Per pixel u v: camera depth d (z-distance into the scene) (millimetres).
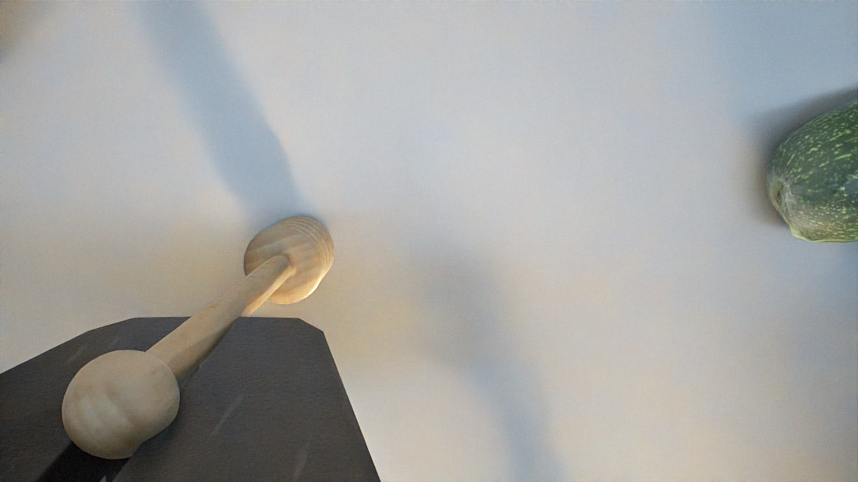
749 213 169
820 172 138
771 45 162
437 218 168
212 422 65
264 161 164
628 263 171
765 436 180
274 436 63
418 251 169
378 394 175
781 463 181
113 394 59
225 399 70
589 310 173
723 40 162
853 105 143
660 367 176
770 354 176
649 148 166
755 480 182
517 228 168
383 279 170
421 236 168
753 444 180
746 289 173
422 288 171
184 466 58
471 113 163
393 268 170
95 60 159
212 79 161
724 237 170
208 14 158
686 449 180
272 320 91
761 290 173
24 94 160
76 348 83
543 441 178
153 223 166
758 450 180
